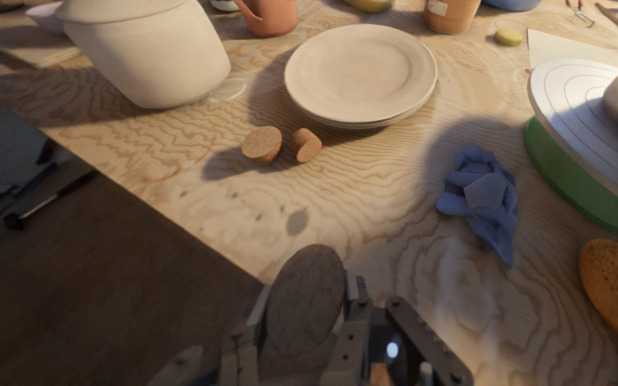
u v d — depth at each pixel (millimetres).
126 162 271
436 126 351
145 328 695
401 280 206
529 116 384
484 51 545
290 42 509
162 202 241
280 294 127
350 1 685
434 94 409
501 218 232
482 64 499
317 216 242
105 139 292
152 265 808
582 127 244
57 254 812
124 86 291
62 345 659
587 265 211
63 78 370
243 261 208
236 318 726
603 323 195
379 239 230
